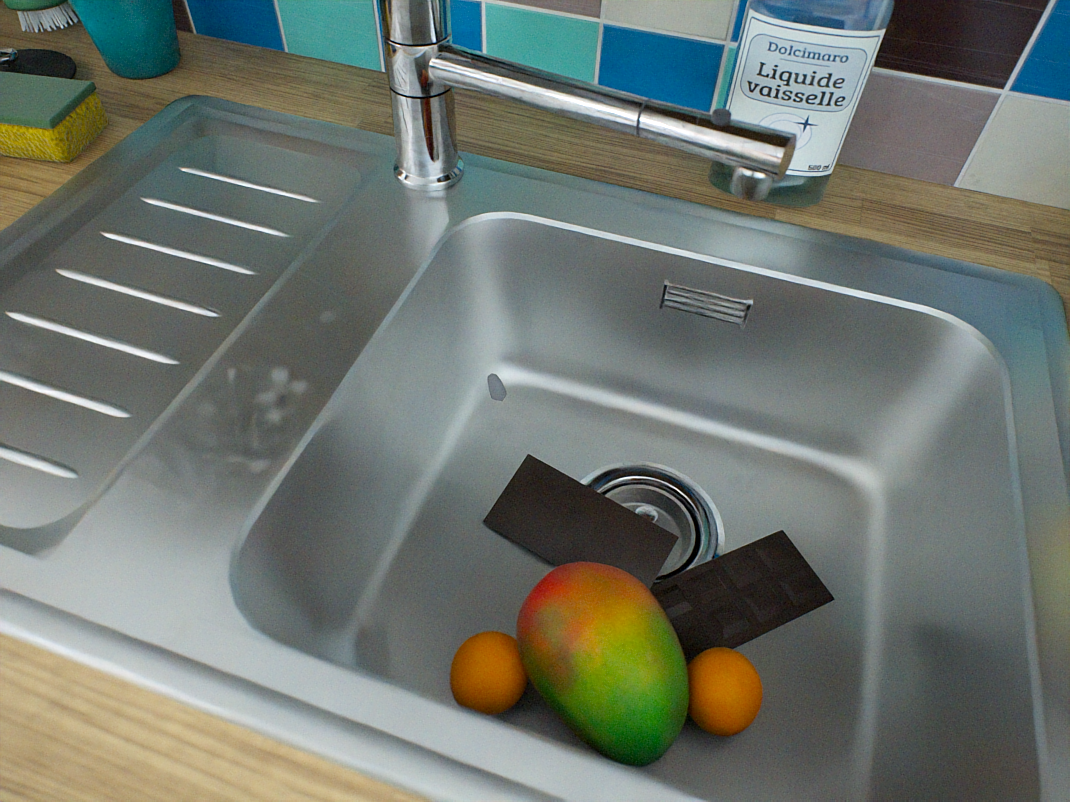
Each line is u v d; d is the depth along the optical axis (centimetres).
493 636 46.7
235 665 33.9
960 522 46.6
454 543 56.1
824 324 54.4
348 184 59.4
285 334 47.6
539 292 60.8
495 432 63.0
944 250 55.7
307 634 45.9
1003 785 34.3
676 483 60.3
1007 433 44.6
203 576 36.7
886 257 54.5
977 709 38.3
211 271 52.2
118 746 31.8
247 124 63.4
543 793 30.9
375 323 48.5
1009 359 48.2
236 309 49.8
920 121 58.3
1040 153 57.2
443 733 32.3
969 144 58.4
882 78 57.0
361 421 48.1
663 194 59.2
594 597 43.8
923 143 59.4
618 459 61.7
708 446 62.7
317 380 45.1
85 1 61.9
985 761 36.3
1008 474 43.0
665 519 60.4
